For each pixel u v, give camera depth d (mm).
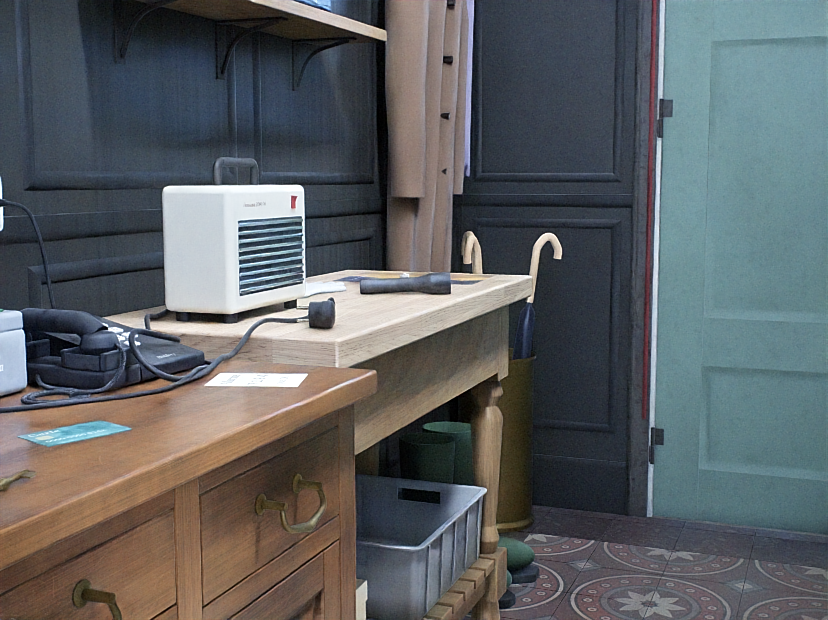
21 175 1512
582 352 3224
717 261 3058
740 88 2977
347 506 1298
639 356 3150
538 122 3191
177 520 956
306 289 1933
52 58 1561
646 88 3053
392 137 2591
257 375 1261
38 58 1534
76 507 787
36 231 1372
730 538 3017
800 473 3044
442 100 2752
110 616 871
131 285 1761
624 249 3142
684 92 3030
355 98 2545
